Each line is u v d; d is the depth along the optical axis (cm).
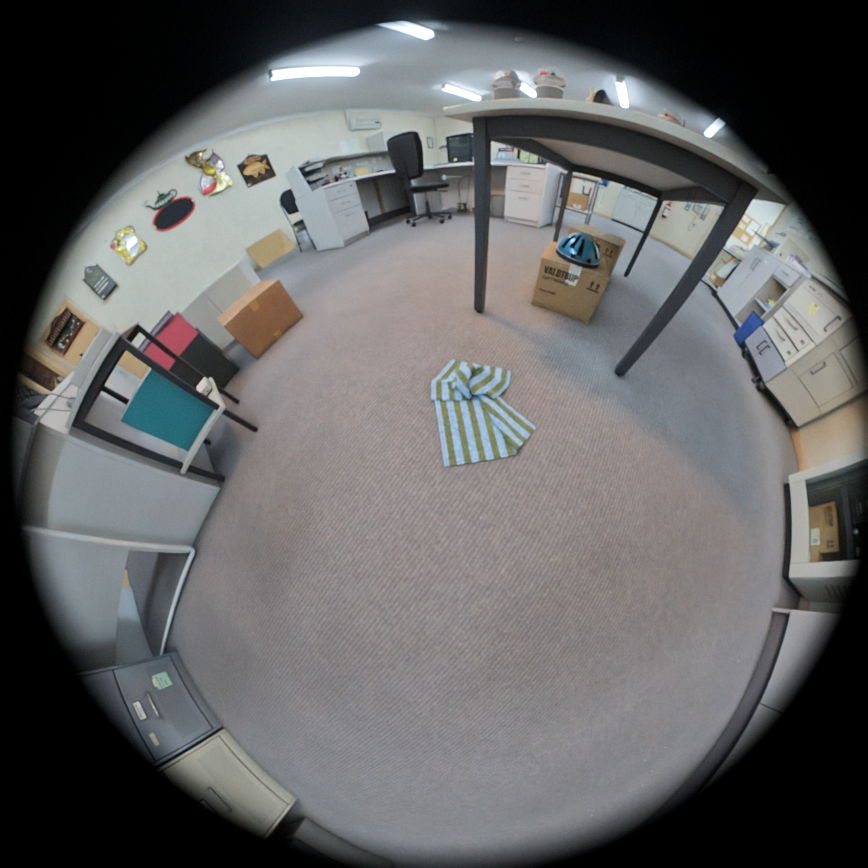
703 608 27.5
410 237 143.9
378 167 132.7
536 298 76.9
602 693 25.8
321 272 131.7
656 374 61.6
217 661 31.8
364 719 28.7
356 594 44.6
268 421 69.2
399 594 44.2
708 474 43.7
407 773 18.8
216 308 78.9
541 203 118.8
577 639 34.7
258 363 87.4
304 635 39.8
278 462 61.4
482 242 50.2
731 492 38.7
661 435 51.9
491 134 17.7
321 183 110.2
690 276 21.5
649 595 35.0
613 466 50.6
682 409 54.4
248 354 94.3
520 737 23.7
